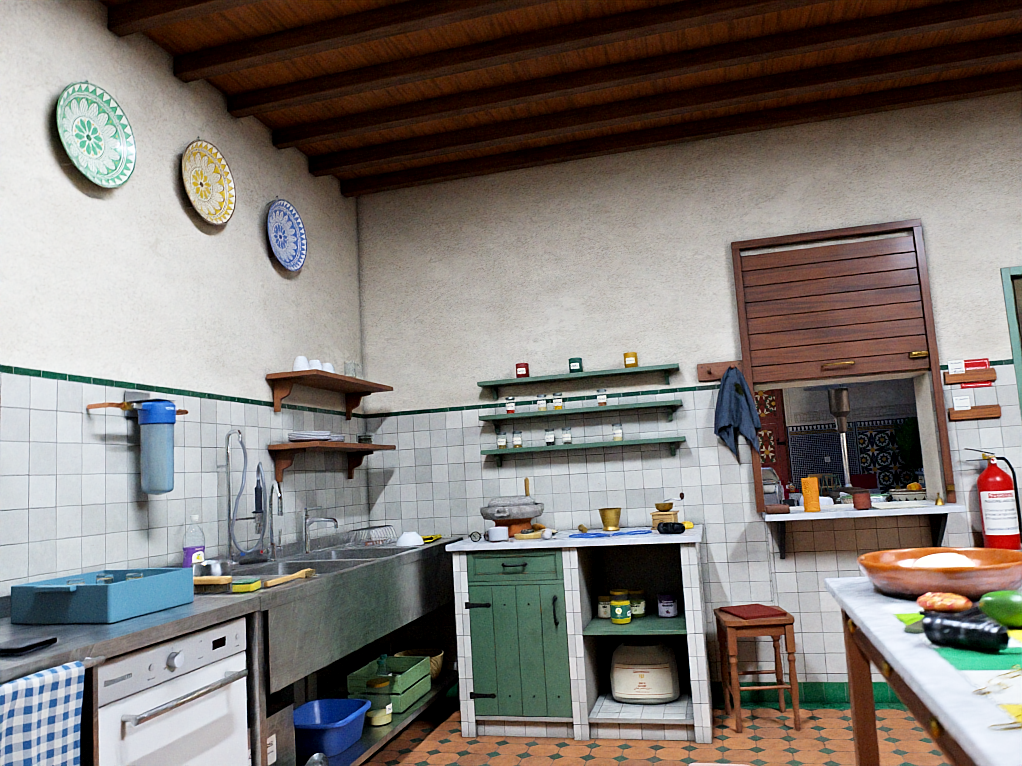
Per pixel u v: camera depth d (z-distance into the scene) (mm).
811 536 3793
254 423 3390
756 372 3912
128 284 2711
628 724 3385
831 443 11892
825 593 3750
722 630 3660
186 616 1955
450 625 4225
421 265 4489
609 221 4223
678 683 3592
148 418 2599
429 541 3913
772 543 3837
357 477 4322
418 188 4545
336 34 2866
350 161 4023
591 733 3422
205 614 2017
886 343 3764
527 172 4376
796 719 3349
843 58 3388
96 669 1672
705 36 3155
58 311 2399
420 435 4382
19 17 2337
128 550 2595
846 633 2093
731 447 3853
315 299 4036
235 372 3291
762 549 3846
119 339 2646
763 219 4009
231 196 3284
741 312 3943
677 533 3467
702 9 2878
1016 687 1088
